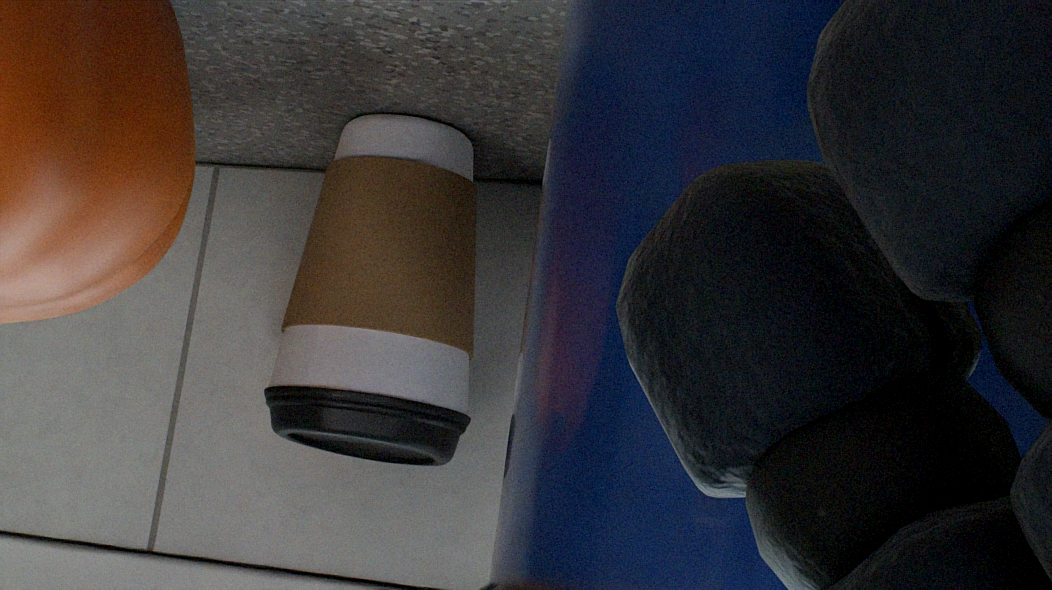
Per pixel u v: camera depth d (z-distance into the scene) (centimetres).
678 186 26.3
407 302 47.9
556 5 39.2
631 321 8.9
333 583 54.2
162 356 58.2
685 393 8.5
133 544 56.8
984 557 7.1
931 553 7.2
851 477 7.7
